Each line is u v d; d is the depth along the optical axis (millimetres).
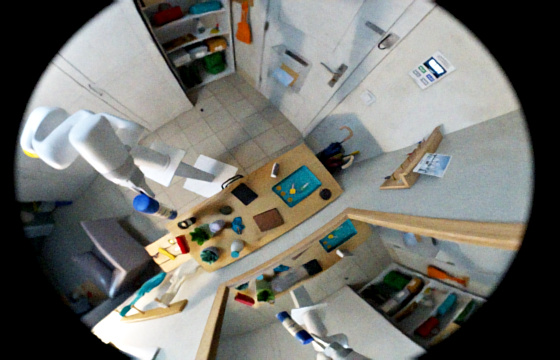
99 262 777
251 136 1699
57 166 102
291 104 1479
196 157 1591
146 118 1290
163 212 395
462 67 196
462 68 199
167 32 804
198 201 1528
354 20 376
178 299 431
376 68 545
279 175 705
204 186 1547
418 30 218
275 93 1548
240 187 672
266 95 1741
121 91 779
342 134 1195
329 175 735
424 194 305
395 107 634
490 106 185
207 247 585
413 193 348
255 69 1443
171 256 996
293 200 694
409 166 381
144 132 1449
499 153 134
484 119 241
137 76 769
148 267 1302
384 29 325
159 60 765
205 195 1535
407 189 389
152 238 1384
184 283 611
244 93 1774
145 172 633
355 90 773
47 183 606
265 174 698
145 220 1405
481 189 149
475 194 157
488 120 220
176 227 612
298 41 744
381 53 444
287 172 712
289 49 852
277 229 669
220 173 1587
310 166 730
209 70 1586
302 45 756
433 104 434
